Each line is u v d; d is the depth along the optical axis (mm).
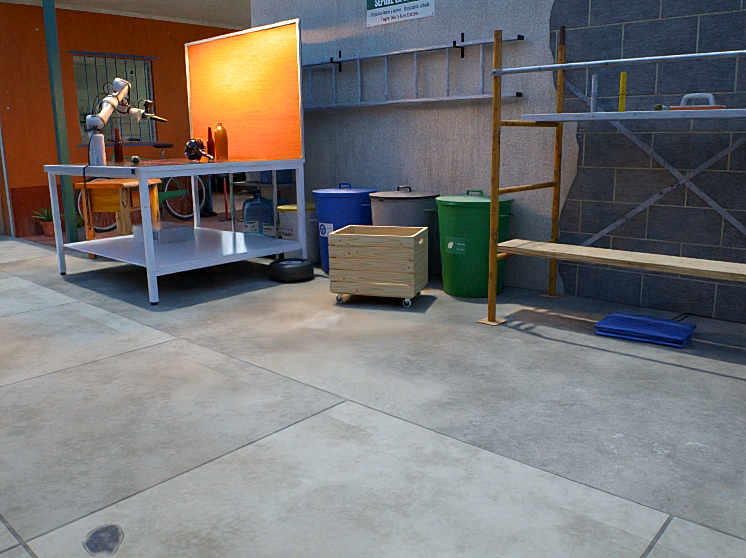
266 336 3198
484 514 1652
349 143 4930
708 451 1943
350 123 4885
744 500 1670
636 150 3477
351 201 4476
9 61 6473
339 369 2725
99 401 2415
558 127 3659
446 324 3351
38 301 3978
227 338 3175
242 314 3609
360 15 4627
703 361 2725
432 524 1614
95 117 4000
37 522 1629
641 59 2594
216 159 4761
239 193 11861
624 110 3173
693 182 3303
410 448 2018
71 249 4795
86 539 1560
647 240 3525
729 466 1849
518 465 1898
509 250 3362
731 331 3131
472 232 3763
